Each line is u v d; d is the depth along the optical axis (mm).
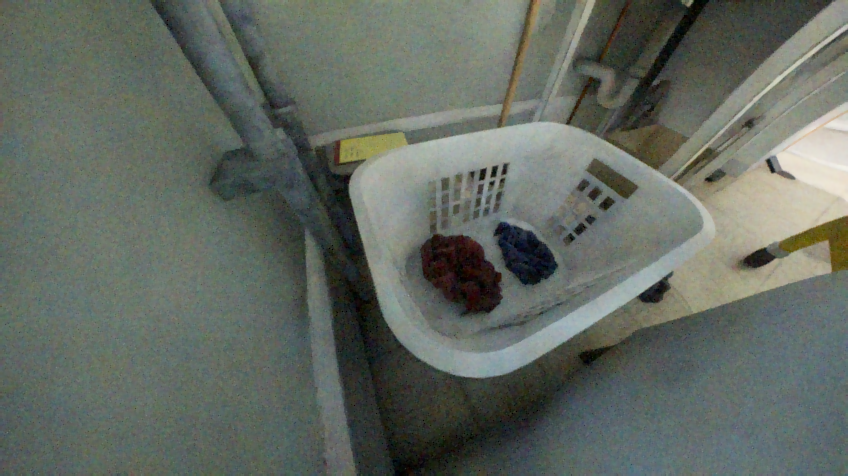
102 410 55
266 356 150
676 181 505
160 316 85
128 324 71
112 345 64
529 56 612
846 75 432
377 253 220
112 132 82
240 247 163
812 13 444
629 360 232
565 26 572
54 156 60
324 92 492
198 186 134
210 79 110
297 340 203
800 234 408
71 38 72
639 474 90
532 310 354
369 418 293
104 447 52
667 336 231
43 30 65
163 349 82
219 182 144
